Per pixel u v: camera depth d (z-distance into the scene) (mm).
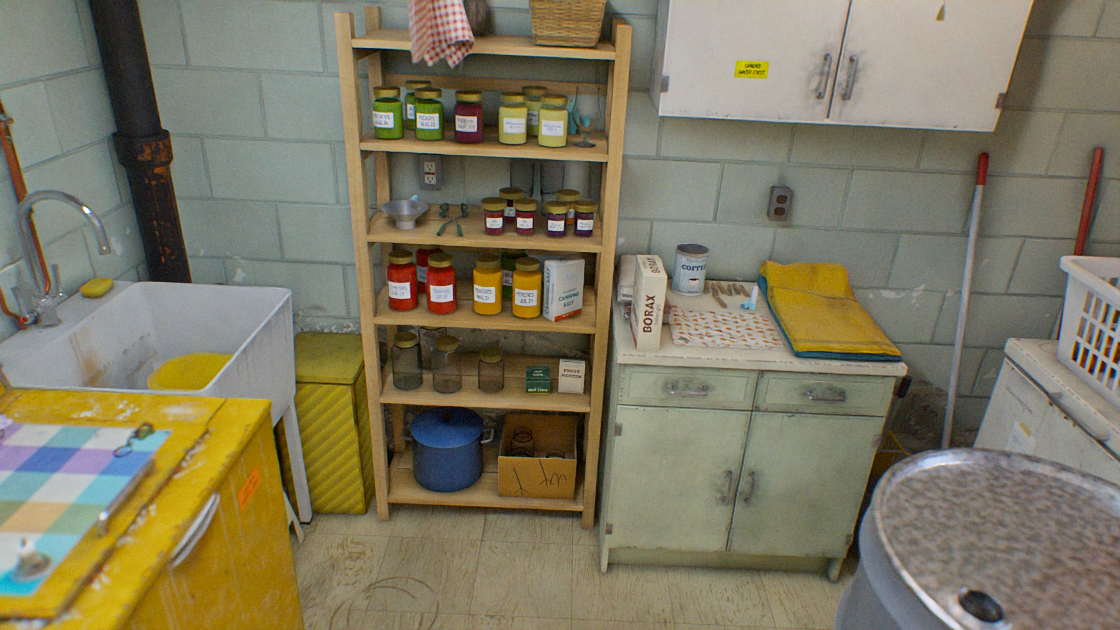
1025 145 2227
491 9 2080
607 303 2118
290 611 1676
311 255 2413
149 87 2055
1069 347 1898
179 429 1363
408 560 2327
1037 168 2257
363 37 1850
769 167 2266
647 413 2027
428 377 2390
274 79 2169
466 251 2401
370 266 2092
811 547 2234
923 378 2590
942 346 2535
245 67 2155
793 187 2293
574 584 2268
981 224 2337
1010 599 1194
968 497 1426
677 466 2106
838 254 2389
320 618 2109
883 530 1292
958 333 2364
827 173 2272
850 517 2180
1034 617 1163
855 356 1951
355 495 2465
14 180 1761
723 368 1961
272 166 2284
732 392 1990
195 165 2285
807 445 2068
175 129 2237
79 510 1156
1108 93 2156
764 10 1808
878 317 2487
